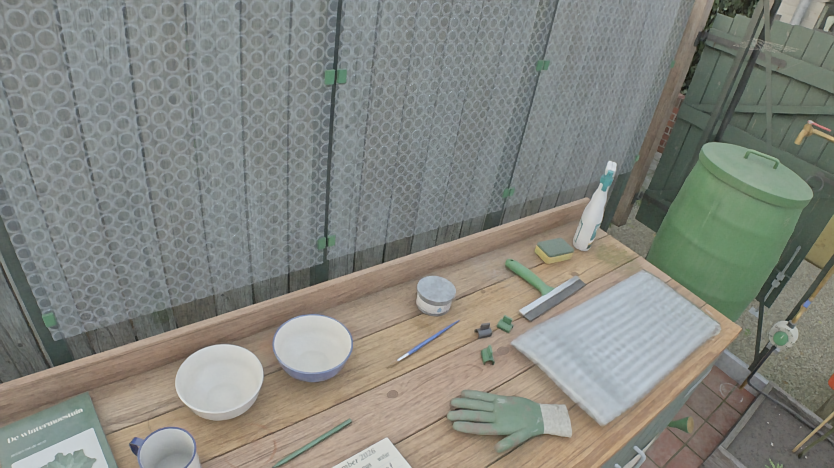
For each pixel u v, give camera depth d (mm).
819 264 3320
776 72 2383
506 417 870
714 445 1919
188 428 777
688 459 1850
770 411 1944
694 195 1745
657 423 1133
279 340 913
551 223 1465
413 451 816
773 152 2484
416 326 1068
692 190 1762
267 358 932
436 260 1212
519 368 1008
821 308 2896
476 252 1301
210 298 1714
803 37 2230
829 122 2235
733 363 2247
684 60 2664
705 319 1229
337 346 958
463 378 967
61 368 744
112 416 765
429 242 2309
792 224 1601
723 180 1616
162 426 770
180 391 772
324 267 1094
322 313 1056
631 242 3209
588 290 1262
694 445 1911
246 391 846
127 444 730
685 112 2854
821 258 3296
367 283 1101
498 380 974
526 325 1120
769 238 1599
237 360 870
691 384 1130
